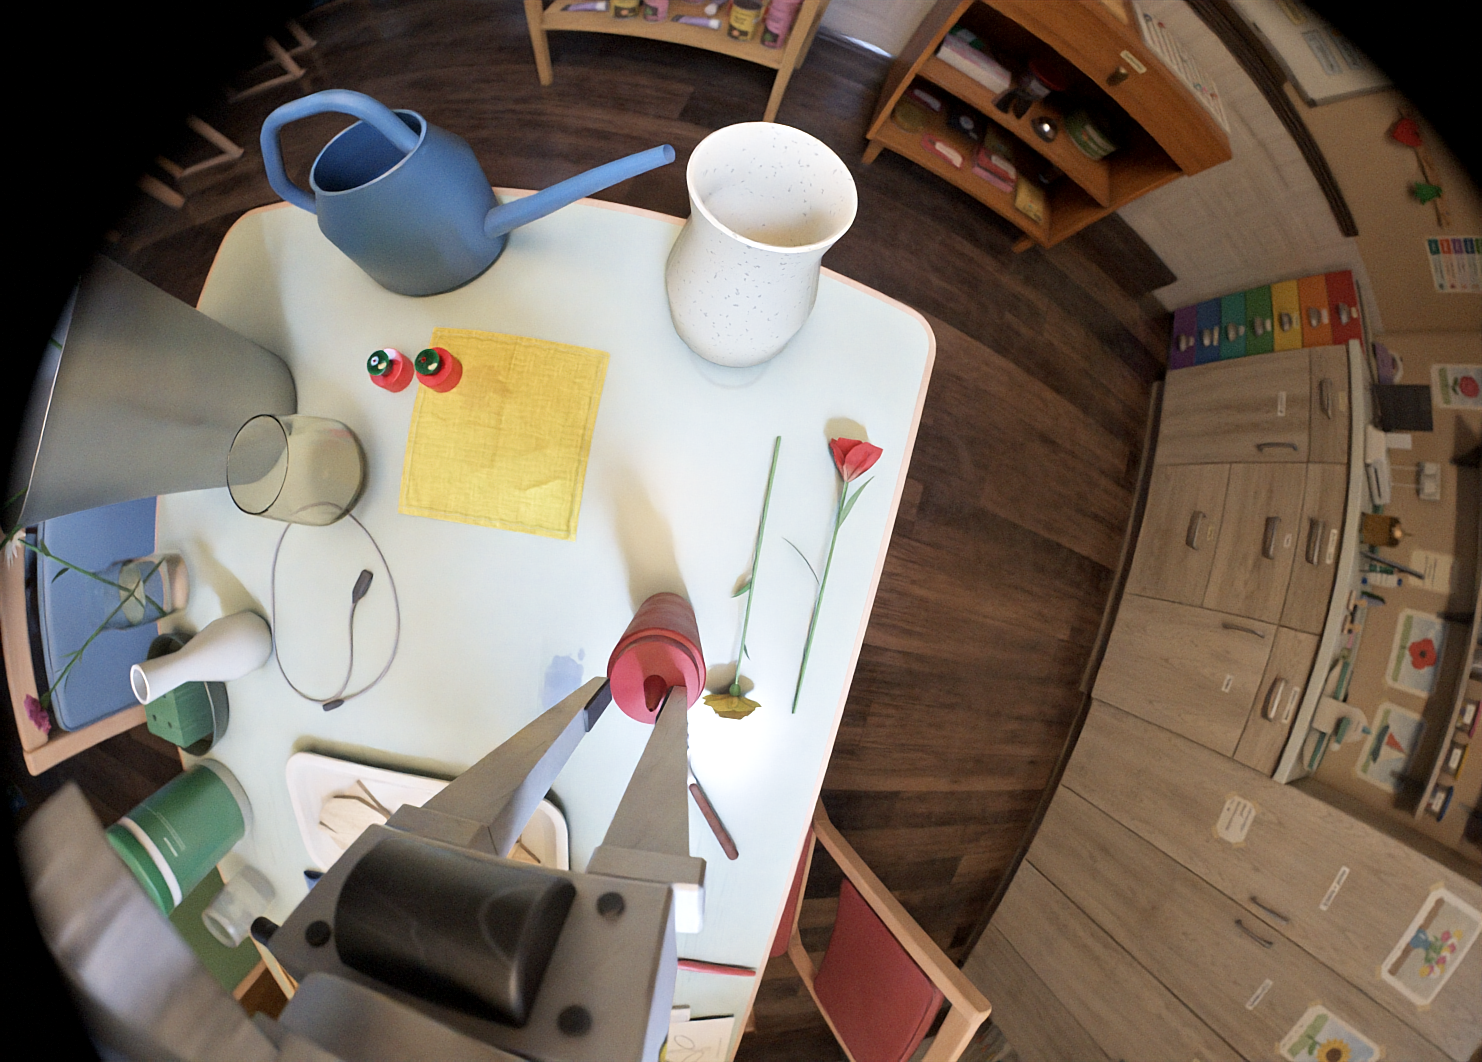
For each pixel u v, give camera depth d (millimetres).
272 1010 693
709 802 429
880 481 393
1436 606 588
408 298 220
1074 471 1358
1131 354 1313
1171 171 503
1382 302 492
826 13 487
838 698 442
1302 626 825
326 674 275
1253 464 974
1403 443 576
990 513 1292
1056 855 1580
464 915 54
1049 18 244
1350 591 719
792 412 351
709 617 379
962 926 1904
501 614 322
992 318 1112
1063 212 871
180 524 171
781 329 257
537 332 269
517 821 116
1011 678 1509
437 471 273
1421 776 584
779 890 493
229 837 215
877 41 572
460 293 236
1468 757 420
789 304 233
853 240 933
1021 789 1716
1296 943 649
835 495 383
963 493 1243
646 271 280
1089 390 1292
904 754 1443
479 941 52
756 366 331
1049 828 1650
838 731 1332
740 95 695
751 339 258
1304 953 613
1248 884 855
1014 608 1425
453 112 461
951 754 1515
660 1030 69
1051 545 1407
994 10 358
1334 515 726
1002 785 1663
